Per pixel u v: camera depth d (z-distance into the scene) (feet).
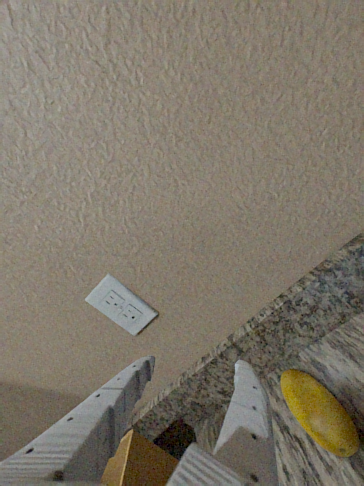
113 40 0.699
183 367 1.165
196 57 0.710
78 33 0.696
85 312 1.045
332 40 0.704
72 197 0.859
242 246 0.929
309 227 0.900
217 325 1.071
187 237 0.915
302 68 0.723
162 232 0.908
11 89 0.744
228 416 0.194
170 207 0.872
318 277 0.901
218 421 1.130
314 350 0.995
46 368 1.162
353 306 0.947
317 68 0.724
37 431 1.314
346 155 0.809
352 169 0.825
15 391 1.210
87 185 0.843
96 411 0.209
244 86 0.735
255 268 0.965
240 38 0.697
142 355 1.137
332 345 0.953
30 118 0.770
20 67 0.725
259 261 0.953
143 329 1.079
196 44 0.700
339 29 0.696
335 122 0.773
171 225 0.898
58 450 0.170
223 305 1.031
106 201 0.864
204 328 1.077
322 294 0.928
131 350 1.126
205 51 0.706
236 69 0.721
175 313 1.046
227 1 0.672
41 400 1.237
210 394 1.133
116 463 0.975
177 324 1.069
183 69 0.720
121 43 0.701
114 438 0.216
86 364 1.156
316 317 0.968
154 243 0.925
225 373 1.084
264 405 0.209
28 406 1.249
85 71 0.724
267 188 0.847
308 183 0.841
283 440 0.861
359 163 0.819
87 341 1.105
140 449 0.900
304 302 0.942
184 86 0.734
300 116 0.765
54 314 1.048
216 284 0.992
